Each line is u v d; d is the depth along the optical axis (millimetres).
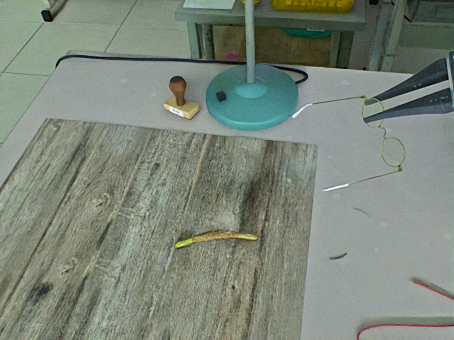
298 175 697
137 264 614
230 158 729
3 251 641
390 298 560
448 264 585
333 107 794
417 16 1365
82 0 2886
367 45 2375
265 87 796
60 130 799
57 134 793
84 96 858
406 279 575
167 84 866
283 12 1489
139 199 687
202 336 544
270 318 553
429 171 687
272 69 846
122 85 873
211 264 606
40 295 593
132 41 2542
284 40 2074
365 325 540
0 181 730
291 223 641
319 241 619
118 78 888
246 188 687
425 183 672
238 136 762
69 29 2668
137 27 2636
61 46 2556
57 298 588
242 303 568
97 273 609
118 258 622
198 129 779
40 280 607
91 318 567
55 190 709
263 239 626
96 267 615
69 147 770
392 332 533
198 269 603
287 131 762
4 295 596
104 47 2521
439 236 612
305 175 696
